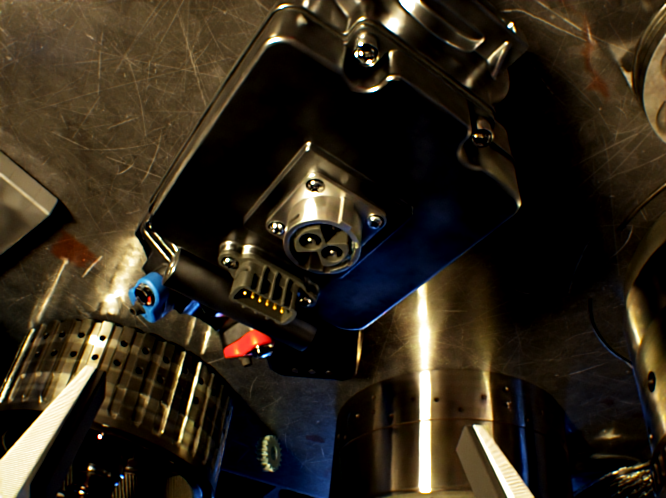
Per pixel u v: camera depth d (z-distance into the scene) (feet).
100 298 1.640
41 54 1.075
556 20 0.939
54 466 0.247
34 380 1.583
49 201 1.335
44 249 1.508
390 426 1.673
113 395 1.561
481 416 1.611
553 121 1.086
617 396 1.764
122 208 1.369
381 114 0.617
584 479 2.234
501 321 1.540
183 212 0.750
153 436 1.555
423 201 0.700
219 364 1.826
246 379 1.875
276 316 0.799
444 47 0.701
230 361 1.807
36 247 1.505
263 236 0.751
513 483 0.303
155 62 1.076
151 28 1.024
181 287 0.811
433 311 1.536
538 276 1.402
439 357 1.685
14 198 1.294
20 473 0.229
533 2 0.921
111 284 1.587
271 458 2.088
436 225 0.726
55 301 1.677
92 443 1.745
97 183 1.317
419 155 0.651
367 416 1.756
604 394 1.760
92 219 1.406
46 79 1.118
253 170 0.689
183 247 0.798
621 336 1.541
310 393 1.899
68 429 0.273
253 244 0.781
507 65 0.775
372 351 1.693
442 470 1.515
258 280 0.769
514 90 1.049
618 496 2.101
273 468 2.086
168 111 1.157
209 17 1.001
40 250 1.513
